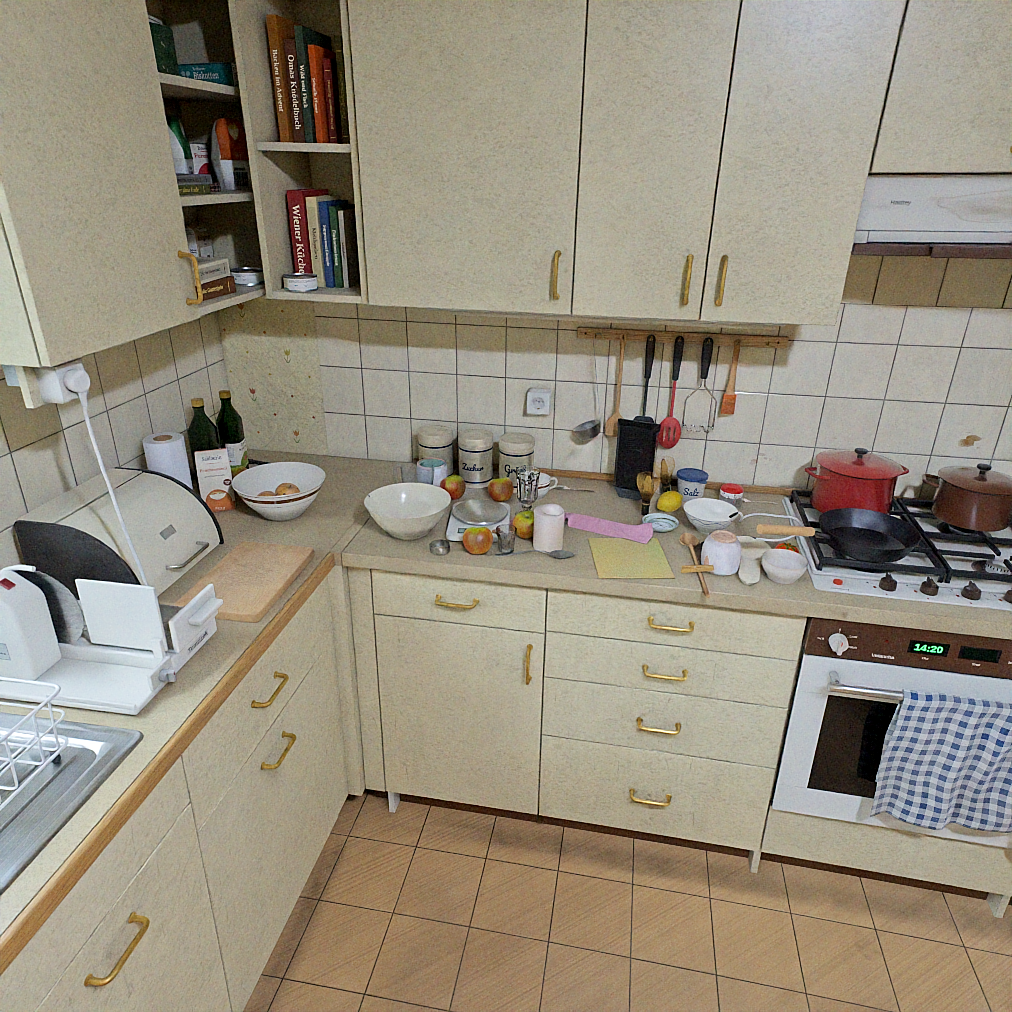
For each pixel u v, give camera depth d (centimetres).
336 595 187.9
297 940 187.2
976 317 191.4
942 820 173.7
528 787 206.4
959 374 197.6
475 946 186.1
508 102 161.4
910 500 205.8
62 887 101.2
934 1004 176.8
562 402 220.0
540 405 219.1
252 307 226.4
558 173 165.2
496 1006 173.5
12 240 117.5
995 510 184.9
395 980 178.5
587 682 188.6
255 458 238.8
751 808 195.0
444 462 214.9
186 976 138.2
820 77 149.8
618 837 216.0
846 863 196.6
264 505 189.7
